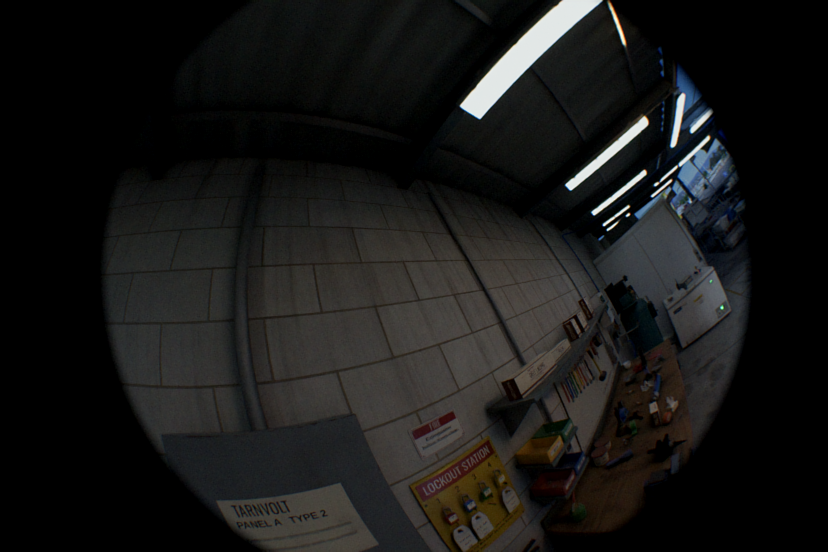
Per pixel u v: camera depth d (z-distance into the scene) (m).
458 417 0.679
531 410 0.838
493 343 0.990
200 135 0.572
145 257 0.334
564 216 3.313
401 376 0.689
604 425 0.975
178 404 0.240
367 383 0.619
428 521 0.367
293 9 0.303
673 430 0.384
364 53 0.650
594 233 7.382
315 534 0.164
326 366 0.587
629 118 1.144
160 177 0.460
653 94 0.802
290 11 0.307
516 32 0.580
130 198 0.307
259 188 0.760
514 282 1.422
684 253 1.967
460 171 1.714
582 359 1.310
